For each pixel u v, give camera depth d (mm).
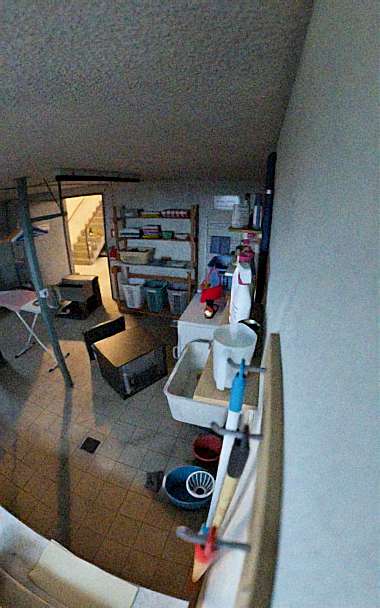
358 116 101
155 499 1406
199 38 223
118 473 1576
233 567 254
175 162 1601
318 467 116
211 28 198
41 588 396
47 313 2019
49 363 2736
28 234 1676
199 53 264
